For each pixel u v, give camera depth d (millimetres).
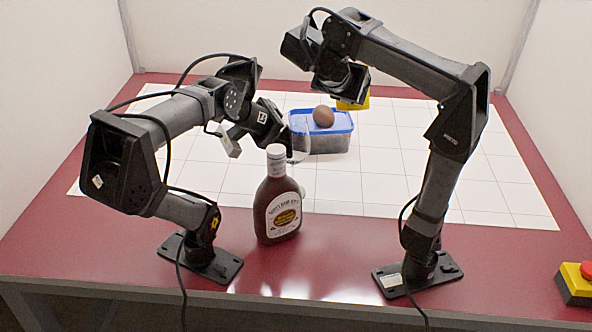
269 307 930
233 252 974
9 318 1634
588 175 1057
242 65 851
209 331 1610
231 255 954
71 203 1083
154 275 921
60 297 1708
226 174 1180
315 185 1153
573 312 875
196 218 836
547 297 901
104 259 951
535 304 887
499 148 1302
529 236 1032
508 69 1501
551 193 1153
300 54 785
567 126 1159
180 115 700
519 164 1243
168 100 722
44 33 1091
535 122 1330
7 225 1005
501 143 1322
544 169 1232
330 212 1076
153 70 1632
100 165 647
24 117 1038
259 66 867
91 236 1001
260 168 1203
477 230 1043
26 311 1019
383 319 924
